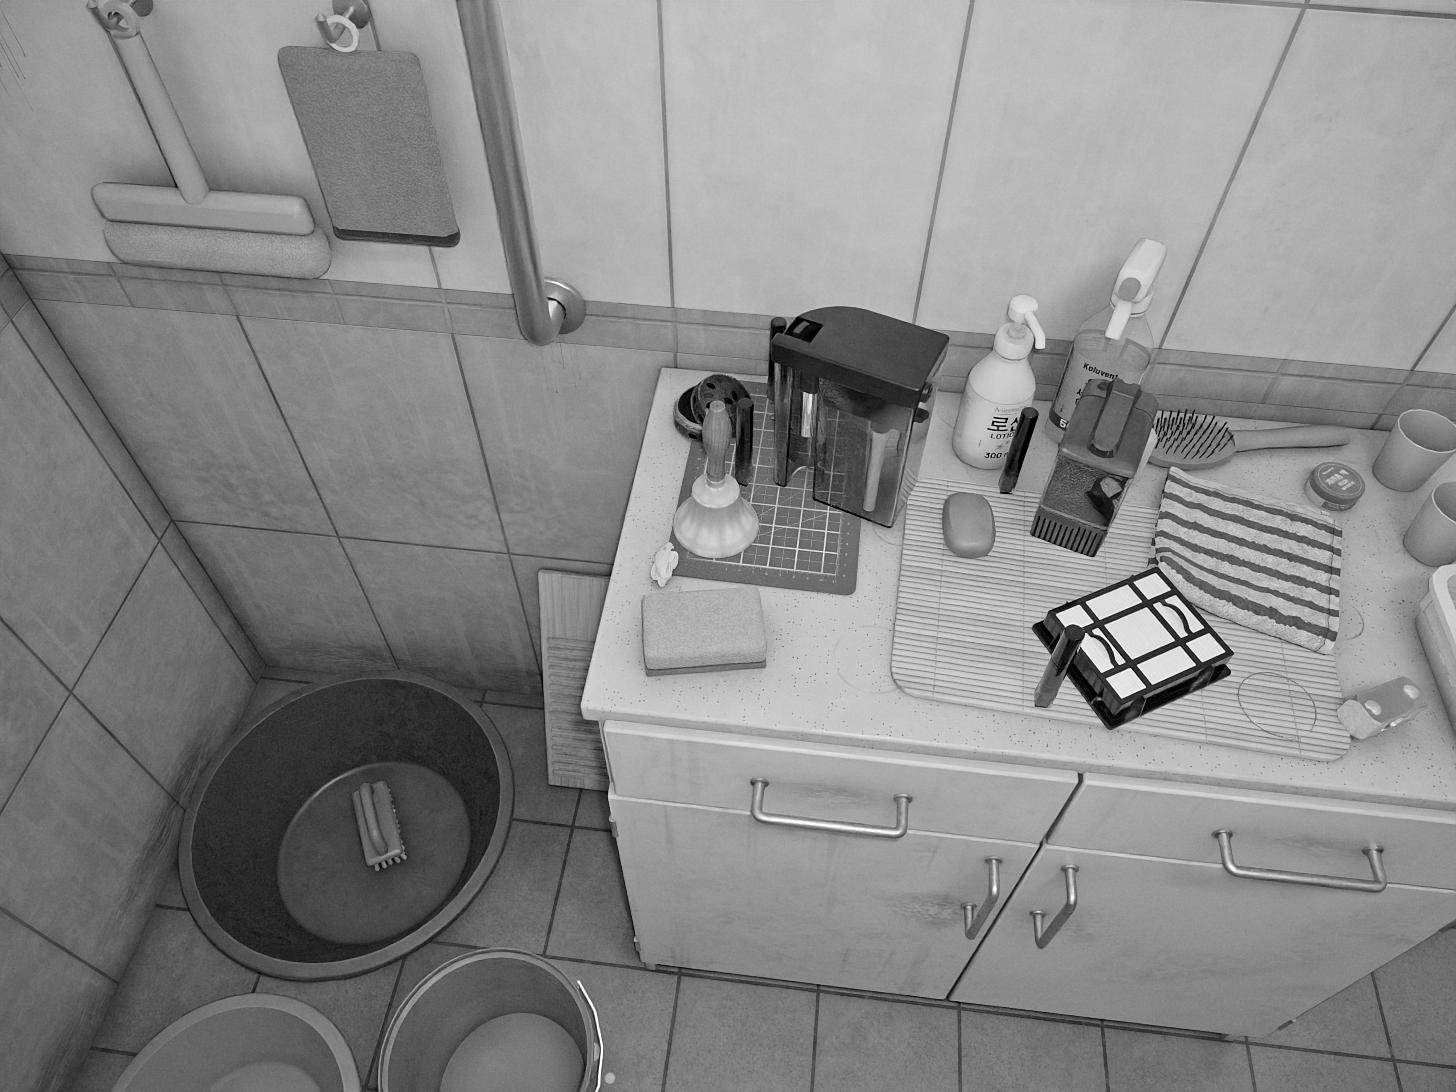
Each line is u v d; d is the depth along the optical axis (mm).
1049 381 1101
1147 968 1191
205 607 1603
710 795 965
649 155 950
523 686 1755
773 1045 1433
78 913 1372
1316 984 1169
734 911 1203
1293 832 886
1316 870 939
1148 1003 1289
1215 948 1118
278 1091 1388
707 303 1075
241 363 1226
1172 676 861
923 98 878
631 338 1123
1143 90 850
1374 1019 1458
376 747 1675
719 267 1038
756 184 961
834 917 1179
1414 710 850
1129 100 858
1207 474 1053
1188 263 971
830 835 1003
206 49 919
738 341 1109
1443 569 904
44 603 1255
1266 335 1024
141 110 975
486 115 856
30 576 1228
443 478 1349
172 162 966
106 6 862
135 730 1458
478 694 1774
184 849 1445
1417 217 907
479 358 1174
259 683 1784
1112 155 897
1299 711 878
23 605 1221
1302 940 1072
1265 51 814
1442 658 892
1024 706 879
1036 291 1016
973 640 920
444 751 1650
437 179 952
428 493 1377
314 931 1520
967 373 1106
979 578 962
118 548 1384
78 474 1293
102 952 1430
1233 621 926
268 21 892
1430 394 1054
